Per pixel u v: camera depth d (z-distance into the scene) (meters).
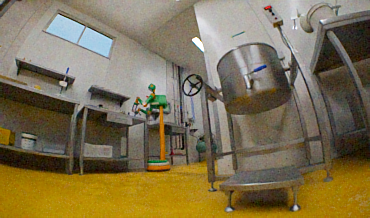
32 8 1.142
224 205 0.515
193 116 4.617
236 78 0.858
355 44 0.457
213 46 1.852
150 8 2.451
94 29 2.417
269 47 0.830
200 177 1.323
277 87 0.711
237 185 0.441
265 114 1.250
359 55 0.539
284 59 1.200
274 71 0.747
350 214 0.107
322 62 0.786
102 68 2.432
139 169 2.309
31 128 1.217
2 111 0.846
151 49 3.737
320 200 0.271
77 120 1.781
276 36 1.284
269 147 1.052
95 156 1.533
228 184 0.467
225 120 1.518
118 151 2.331
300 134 0.987
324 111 0.864
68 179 0.888
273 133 1.161
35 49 1.337
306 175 0.606
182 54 4.055
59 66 1.716
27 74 1.234
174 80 4.349
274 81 0.723
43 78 1.468
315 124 0.907
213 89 1.154
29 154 1.096
